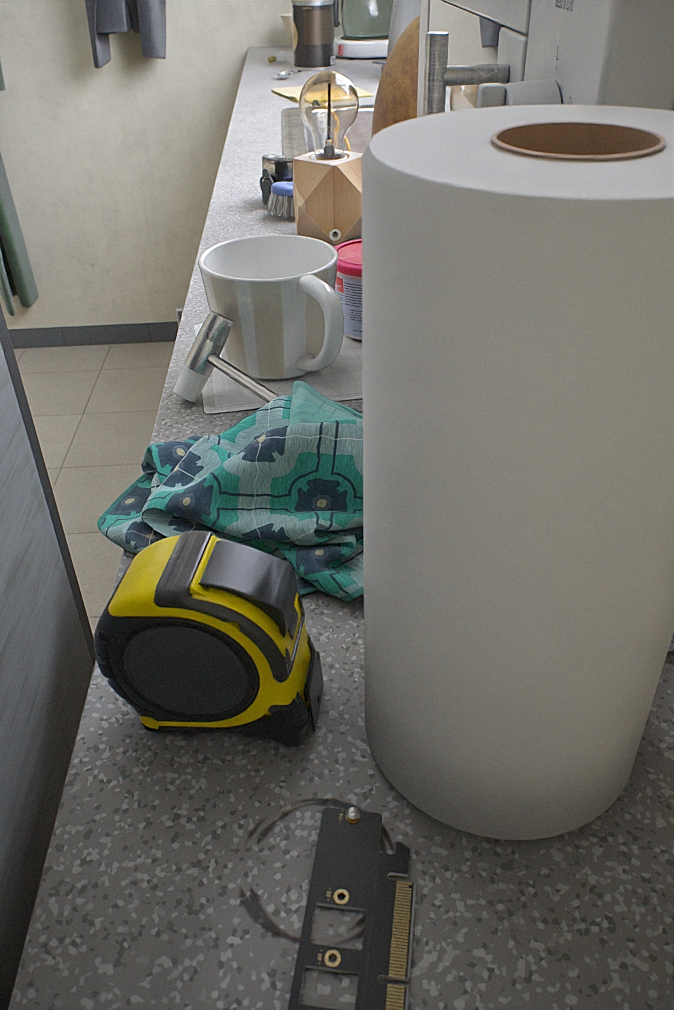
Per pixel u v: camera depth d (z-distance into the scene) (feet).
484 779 0.876
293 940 0.855
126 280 8.889
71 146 8.070
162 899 0.897
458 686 0.812
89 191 8.328
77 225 8.518
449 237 0.572
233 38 7.612
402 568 0.785
